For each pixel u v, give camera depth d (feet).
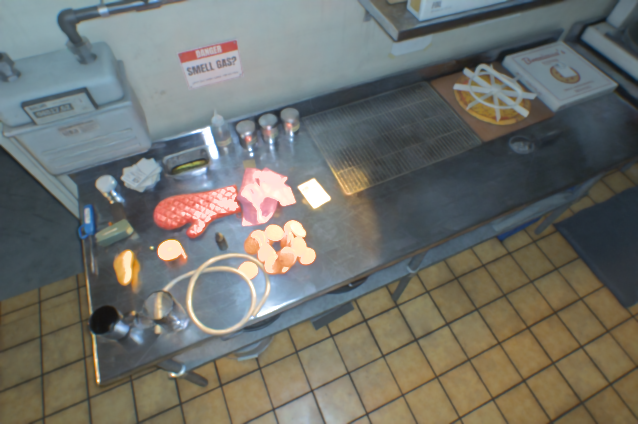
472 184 4.555
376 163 4.688
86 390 5.702
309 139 4.876
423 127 4.968
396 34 3.268
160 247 3.839
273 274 3.756
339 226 4.167
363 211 4.287
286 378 5.904
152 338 3.435
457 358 6.153
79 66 3.001
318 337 6.275
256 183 4.392
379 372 5.999
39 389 5.685
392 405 5.738
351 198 4.381
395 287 6.810
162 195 4.319
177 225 4.035
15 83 2.866
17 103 2.806
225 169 4.559
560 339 6.373
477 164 4.735
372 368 6.029
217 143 4.487
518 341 6.334
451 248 5.710
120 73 3.359
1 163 8.089
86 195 4.285
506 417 5.690
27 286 6.581
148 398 5.675
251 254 3.924
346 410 5.680
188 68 3.937
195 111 4.426
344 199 4.370
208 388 5.784
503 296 6.784
